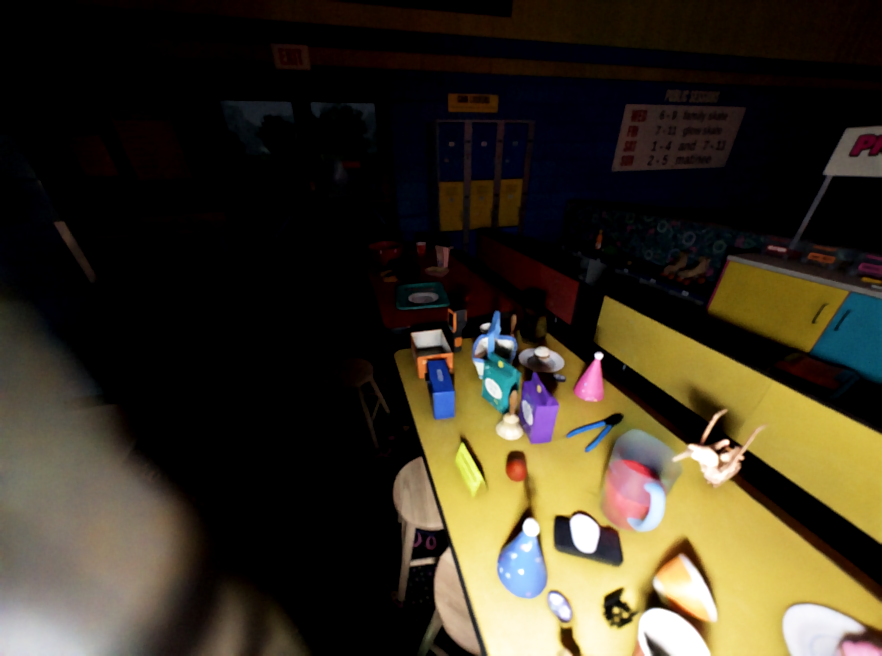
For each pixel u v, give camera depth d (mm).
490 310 1769
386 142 3692
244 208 3550
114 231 3009
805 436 953
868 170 1918
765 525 733
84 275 1857
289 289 4151
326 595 1248
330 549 1394
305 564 1344
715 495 799
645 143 4569
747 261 2137
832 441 898
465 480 842
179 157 3208
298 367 2610
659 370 1393
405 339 2979
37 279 1805
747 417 1094
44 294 1846
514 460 825
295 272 4094
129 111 2955
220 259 3272
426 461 902
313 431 1997
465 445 950
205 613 63
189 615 56
